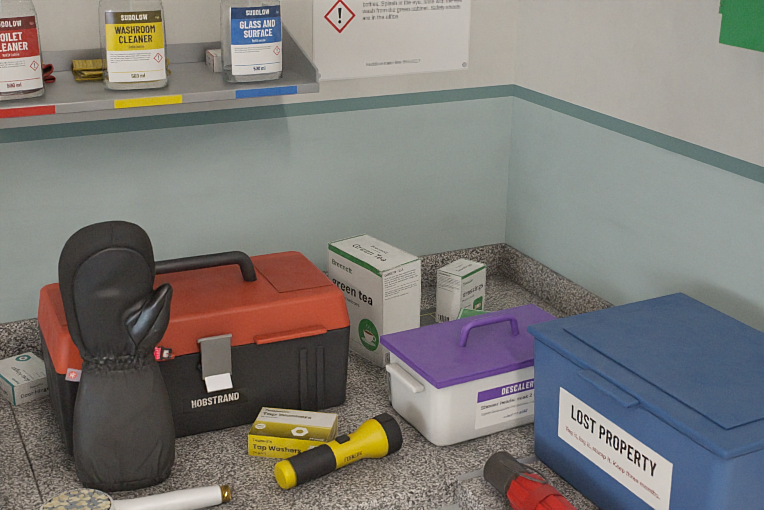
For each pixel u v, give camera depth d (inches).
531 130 73.68
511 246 78.00
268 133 67.74
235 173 67.61
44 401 59.53
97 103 53.48
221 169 67.10
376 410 59.09
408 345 57.12
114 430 49.66
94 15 60.62
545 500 47.70
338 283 66.03
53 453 54.33
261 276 59.17
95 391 49.02
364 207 72.66
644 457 46.19
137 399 49.50
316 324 56.84
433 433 55.26
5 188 61.51
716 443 41.99
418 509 52.10
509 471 50.06
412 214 74.58
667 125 61.02
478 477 52.76
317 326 56.70
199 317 54.13
